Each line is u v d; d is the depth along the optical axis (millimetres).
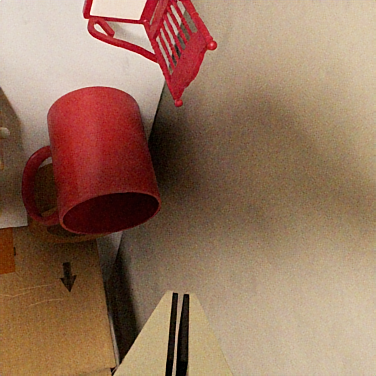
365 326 182
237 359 320
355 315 187
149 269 583
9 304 488
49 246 530
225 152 300
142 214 365
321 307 211
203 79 325
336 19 178
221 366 112
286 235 235
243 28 256
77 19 278
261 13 235
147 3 241
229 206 304
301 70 205
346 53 175
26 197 363
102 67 323
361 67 168
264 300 268
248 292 289
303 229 218
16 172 423
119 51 313
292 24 208
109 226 368
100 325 500
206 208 348
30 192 371
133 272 705
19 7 260
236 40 266
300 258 224
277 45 223
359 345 187
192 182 374
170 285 485
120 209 375
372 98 164
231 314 322
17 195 465
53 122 338
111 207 376
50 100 341
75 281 518
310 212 211
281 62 221
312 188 207
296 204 222
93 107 328
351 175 180
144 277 622
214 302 354
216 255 338
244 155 273
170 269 477
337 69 181
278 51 223
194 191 372
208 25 305
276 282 251
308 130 205
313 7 192
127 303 802
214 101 309
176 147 408
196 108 346
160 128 454
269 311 263
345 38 174
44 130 374
